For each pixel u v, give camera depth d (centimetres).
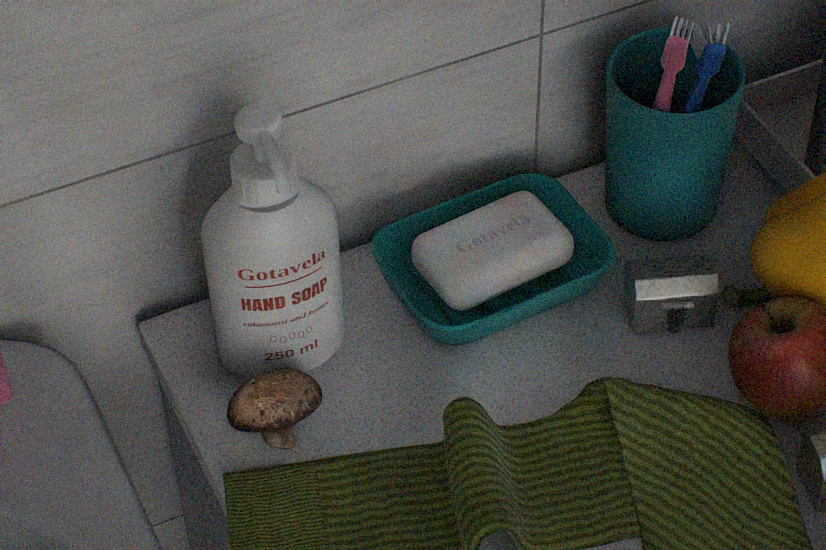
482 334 95.1
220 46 88.9
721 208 102.8
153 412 105.2
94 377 100.9
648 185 97.7
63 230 92.5
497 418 92.2
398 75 95.6
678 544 85.8
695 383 93.7
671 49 86.6
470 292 94.6
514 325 96.8
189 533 110.9
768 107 106.9
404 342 96.1
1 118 85.9
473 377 94.3
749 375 88.5
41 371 92.5
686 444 89.0
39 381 92.0
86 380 100.8
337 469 89.5
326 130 96.0
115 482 87.4
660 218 99.4
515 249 95.8
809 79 106.8
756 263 93.0
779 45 107.9
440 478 89.0
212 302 91.4
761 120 102.7
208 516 100.6
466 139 101.3
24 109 86.2
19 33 83.1
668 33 98.4
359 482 88.8
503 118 101.5
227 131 92.9
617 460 89.3
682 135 94.4
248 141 83.9
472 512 84.1
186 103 90.4
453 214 100.5
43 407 90.8
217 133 92.7
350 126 96.6
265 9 88.6
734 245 100.7
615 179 99.5
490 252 95.7
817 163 101.1
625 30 101.1
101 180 91.3
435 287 95.9
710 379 93.9
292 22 89.9
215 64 89.5
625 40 97.7
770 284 92.5
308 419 92.5
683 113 93.4
